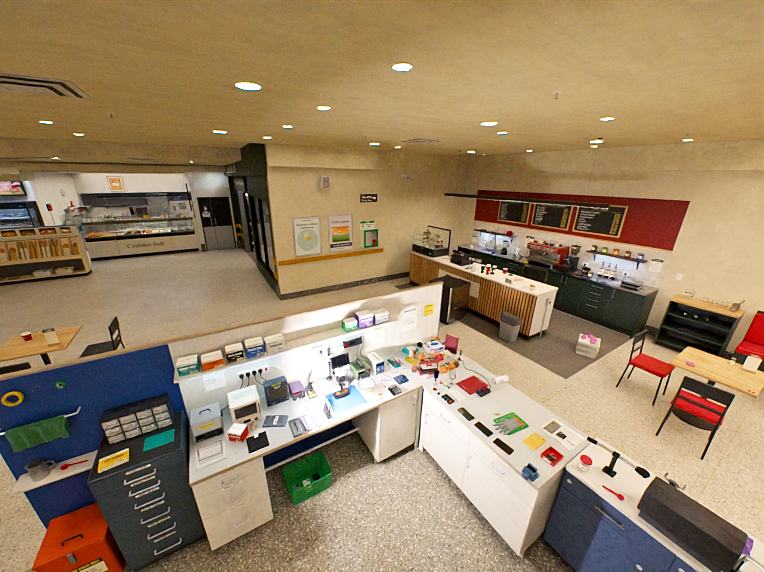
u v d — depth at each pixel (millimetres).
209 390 2396
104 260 10065
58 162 8468
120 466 1855
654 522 1637
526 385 4167
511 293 5439
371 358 3014
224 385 2449
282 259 6690
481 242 8736
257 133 4456
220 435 2265
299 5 1131
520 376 4359
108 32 1344
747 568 1461
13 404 1748
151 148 5956
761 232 4276
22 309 6295
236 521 2215
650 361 3933
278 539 2344
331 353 2923
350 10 1163
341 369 2596
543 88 2105
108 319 5914
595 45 1420
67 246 8246
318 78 1970
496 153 7219
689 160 4697
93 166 8614
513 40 1391
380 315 2925
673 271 5197
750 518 2503
